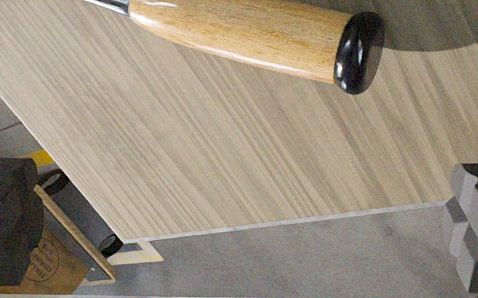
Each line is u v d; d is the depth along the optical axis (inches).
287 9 7.60
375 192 9.68
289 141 9.78
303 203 10.56
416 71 8.01
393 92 8.36
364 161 9.37
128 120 11.16
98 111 11.37
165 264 77.56
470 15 7.23
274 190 10.67
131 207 12.94
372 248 59.10
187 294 79.99
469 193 4.36
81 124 11.85
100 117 11.46
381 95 8.48
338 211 10.32
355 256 60.92
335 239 60.58
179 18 8.10
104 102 11.13
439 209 52.36
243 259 69.52
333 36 7.29
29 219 4.58
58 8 10.10
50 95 11.69
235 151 10.46
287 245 64.46
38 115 12.27
